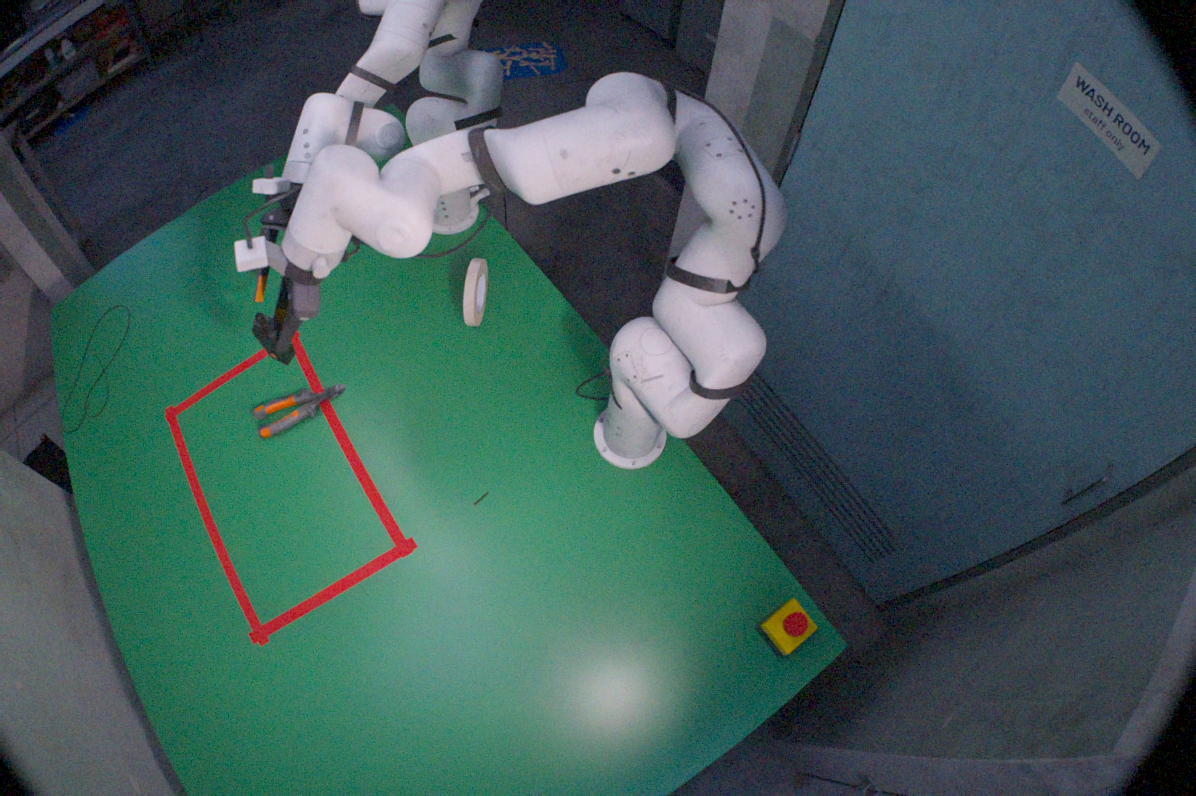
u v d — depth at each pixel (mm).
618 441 1019
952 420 1116
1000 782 603
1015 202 750
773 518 1859
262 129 2672
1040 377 859
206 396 1097
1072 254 694
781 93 1067
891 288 1105
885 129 908
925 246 973
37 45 2187
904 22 736
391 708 860
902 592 1552
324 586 946
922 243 976
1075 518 888
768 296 1475
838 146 1026
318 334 1171
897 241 1028
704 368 735
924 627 1421
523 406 1115
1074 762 441
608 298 2216
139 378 1109
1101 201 599
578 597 962
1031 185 706
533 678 898
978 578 1226
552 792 810
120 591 897
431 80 992
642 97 563
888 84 844
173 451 1039
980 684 863
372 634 915
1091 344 727
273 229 750
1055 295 760
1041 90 597
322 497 1019
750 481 1915
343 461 1052
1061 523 924
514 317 1202
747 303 1567
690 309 731
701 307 725
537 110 2716
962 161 804
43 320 1808
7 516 795
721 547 1007
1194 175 422
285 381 1120
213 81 2938
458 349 1165
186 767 759
